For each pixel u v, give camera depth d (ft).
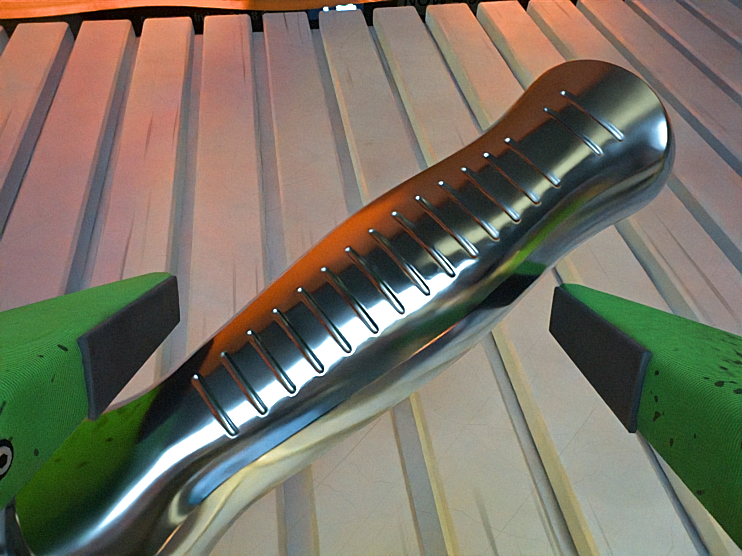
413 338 0.297
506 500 0.496
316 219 0.733
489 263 0.310
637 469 0.519
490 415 0.551
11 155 0.807
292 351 0.289
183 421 0.277
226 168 0.799
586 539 0.481
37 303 0.283
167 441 0.273
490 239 0.313
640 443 0.537
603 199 0.341
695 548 0.475
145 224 0.718
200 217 0.730
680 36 1.117
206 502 0.276
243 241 0.702
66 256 0.677
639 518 0.489
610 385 0.279
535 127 0.345
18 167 0.817
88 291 0.308
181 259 0.731
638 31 1.128
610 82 0.351
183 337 0.649
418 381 0.315
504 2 1.206
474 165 0.336
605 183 0.337
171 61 0.998
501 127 0.355
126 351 0.284
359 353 0.290
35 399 0.212
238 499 0.289
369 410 0.305
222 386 0.284
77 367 0.242
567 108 0.348
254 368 0.287
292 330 0.295
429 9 1.179
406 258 0.304
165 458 0.270
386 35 1.090
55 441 0.227
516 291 0.329
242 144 0.839
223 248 0.693
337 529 0.476
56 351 0.230
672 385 0.230
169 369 0.620
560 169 0.332
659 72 1.019
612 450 0.530
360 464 0.514
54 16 7.046
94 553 0.252
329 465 0.512
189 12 1.550
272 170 0.861
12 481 0.200
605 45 1.084
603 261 0.696
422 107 0.922
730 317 0.642
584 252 0.706
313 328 0.293
